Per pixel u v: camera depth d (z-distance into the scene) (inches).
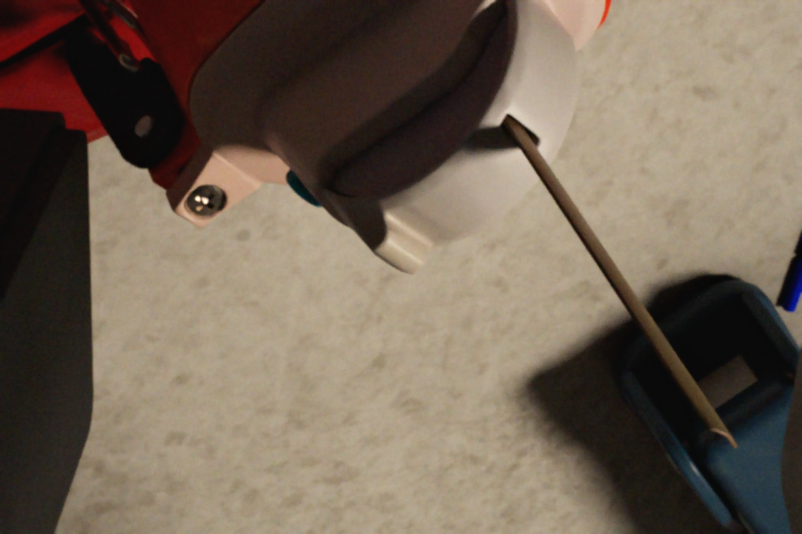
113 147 12.92
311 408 15.20
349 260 14.33
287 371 14.85
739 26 14.19
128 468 14.92
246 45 8.76
